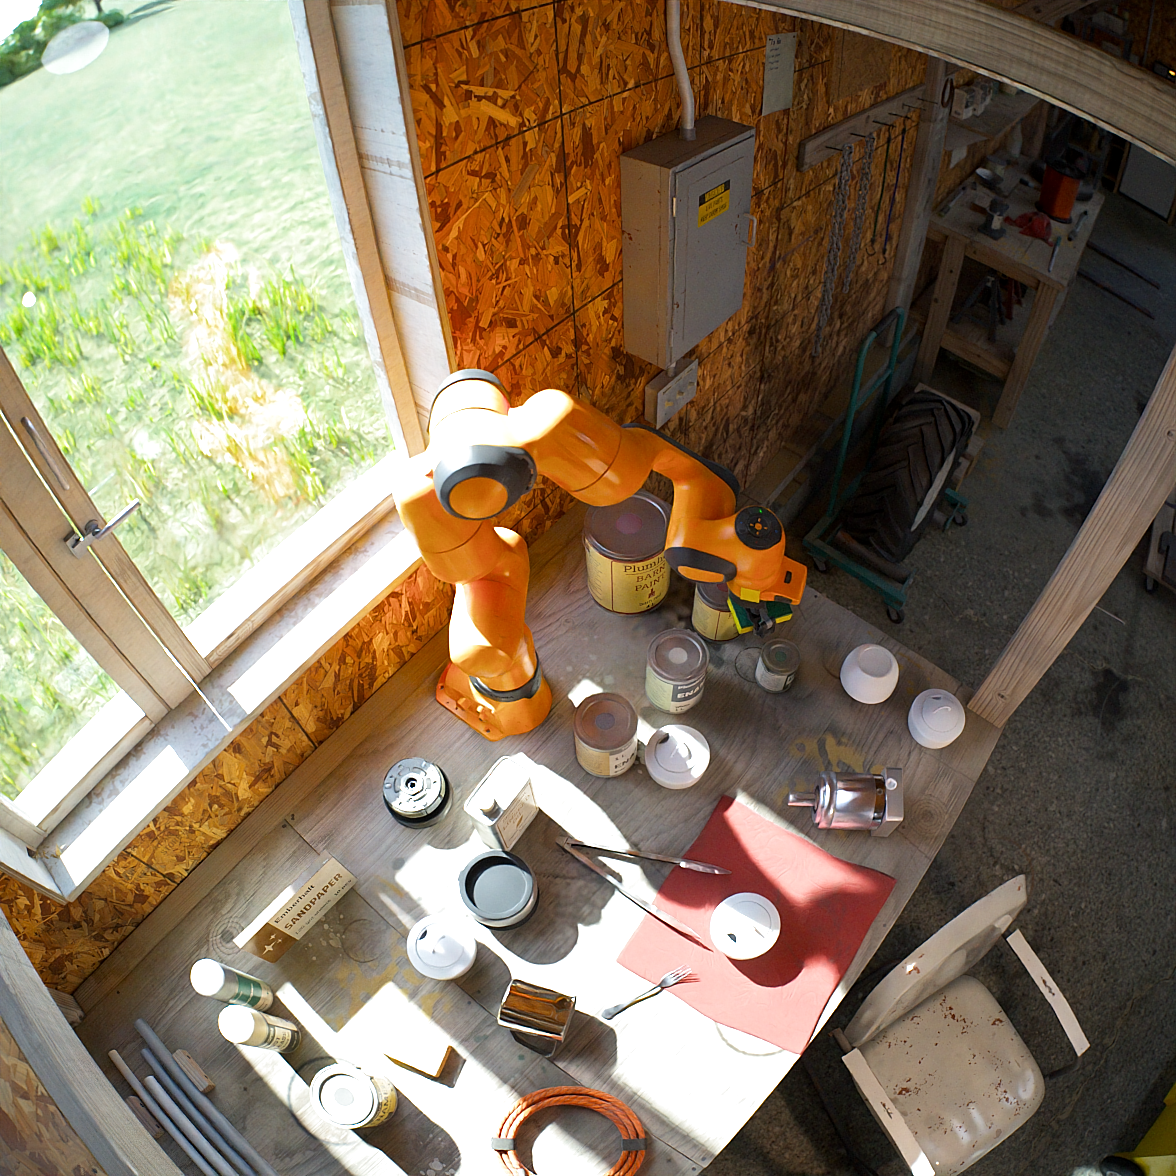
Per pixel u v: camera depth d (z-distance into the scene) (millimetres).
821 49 1548
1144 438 832
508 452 934
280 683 1293
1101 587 1037
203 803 1285
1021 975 1958
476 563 1113
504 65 947
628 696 1526
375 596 1388
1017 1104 1387
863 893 1264
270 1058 1127
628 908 1286
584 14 985
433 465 965
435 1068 1104
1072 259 2713
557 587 1681
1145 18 3975
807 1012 1149
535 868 1337
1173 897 1995
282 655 1325
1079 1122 1606
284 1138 1037
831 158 1913
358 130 950
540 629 1623
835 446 2981
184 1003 1179
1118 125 585
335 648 1389
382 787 1437
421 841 1373
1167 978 1827
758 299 2021
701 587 1510
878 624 2748
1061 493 3076
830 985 1172
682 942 1243
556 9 940
